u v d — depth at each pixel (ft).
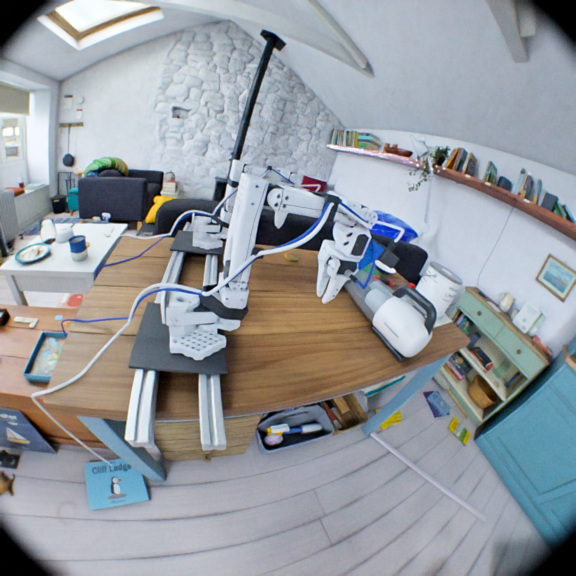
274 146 10.109
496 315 3.757
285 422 2.981
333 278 1.130
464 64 2.522
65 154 6.065
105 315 1.114
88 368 0.772
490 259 4.645
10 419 1.012
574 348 1.994
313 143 10.589
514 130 2.899
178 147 8.580
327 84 7.415
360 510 2.130
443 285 2.128
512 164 3.599
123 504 1.378
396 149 6.748
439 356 1.794
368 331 1.791
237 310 1.033
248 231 0.824
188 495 1.879
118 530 1.123
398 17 2.444
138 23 3.512
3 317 1.289
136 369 0.841
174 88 6.767
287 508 2.068
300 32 3.806
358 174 9.821
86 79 4.639
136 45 4.711
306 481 2.481
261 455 2.710
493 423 3.322
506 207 4.033
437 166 5.338
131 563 0.882
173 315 0.930
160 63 5.763
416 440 3.346
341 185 11.070
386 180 8.250
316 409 3.045
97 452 1.791
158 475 1.687
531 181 2.945
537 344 3.004
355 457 2.948
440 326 2.238
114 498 1.382
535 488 1.671
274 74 7.771
